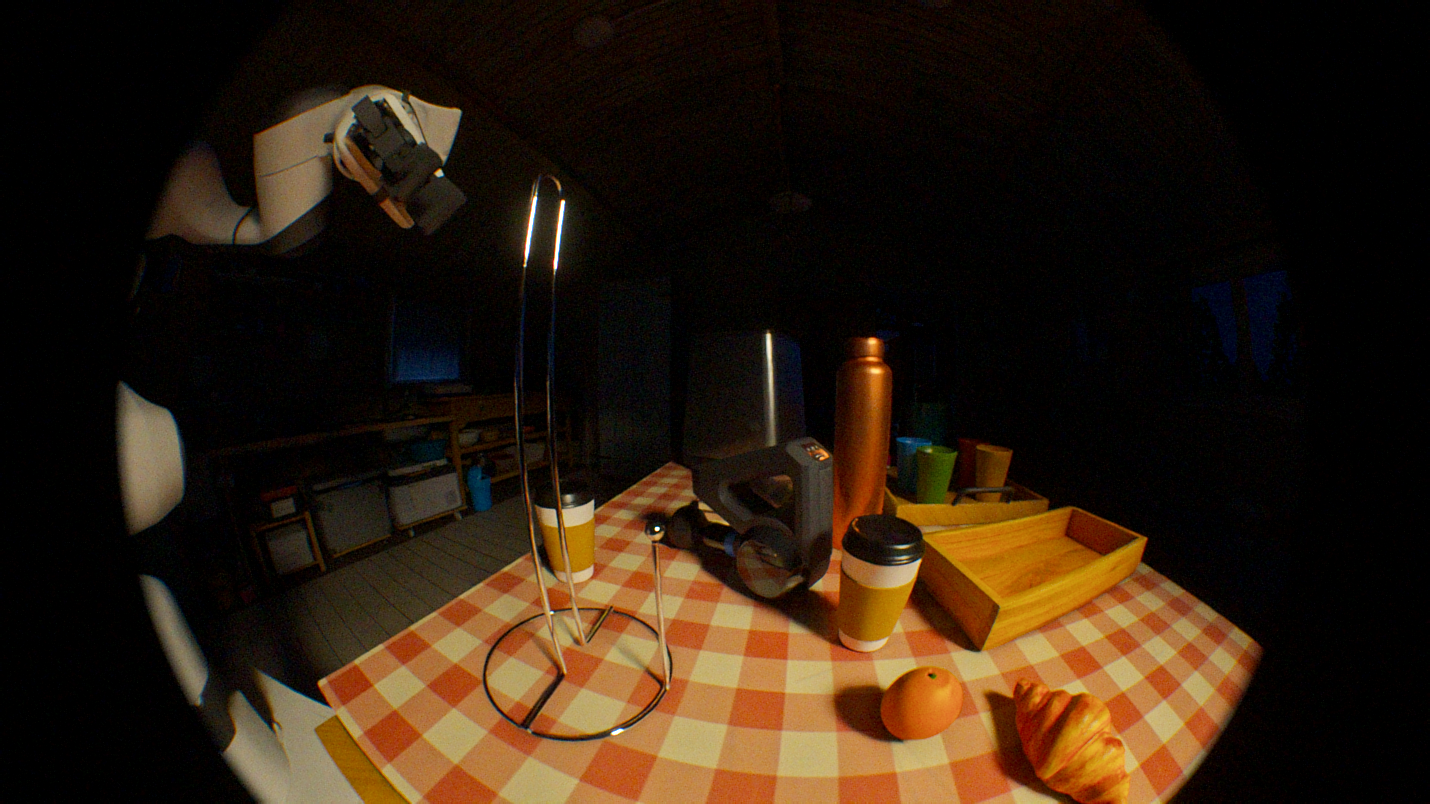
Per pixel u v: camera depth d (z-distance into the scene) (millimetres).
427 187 124
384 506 1370
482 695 146
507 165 1511
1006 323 2720
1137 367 1162
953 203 1926
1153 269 781
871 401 369
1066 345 2066
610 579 333
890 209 2455
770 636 247
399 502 1483
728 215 3095
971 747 96
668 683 186
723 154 2101
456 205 127
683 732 149
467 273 2480
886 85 1124
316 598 675
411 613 917
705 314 3436
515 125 1198
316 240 148
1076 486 1894
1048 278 2047
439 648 174
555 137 1456
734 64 1219
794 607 287
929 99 1078
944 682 122
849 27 810
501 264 2626
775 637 246
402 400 1950
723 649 233
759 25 936
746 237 3264
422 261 1956
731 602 300
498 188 1681
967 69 733
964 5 378
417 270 1927
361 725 68
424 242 1776
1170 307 687
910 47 783
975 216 1927
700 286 3420
